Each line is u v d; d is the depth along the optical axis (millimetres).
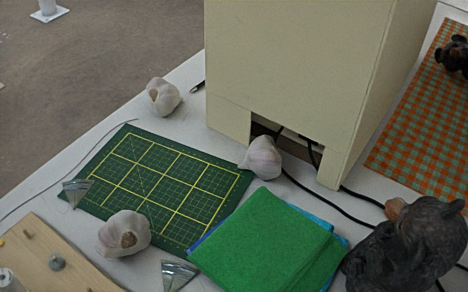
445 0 1111
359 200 571
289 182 591
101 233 456
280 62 499
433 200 376
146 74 2016
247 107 584
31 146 1631
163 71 2038
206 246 485
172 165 601
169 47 2203
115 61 2093
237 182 584
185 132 657
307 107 517
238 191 572
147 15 2467
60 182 572
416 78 797
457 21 1014
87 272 459
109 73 2014
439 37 934
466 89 782
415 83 784
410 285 369
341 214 553
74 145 626
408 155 638
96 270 462
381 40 402
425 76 805
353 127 492
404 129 683
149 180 579
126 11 2504
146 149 623
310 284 462
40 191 558
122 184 572
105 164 597
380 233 428
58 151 1617
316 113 514
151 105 674
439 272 355
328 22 426
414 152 644
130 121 671
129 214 474
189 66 790
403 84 781
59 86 1929
